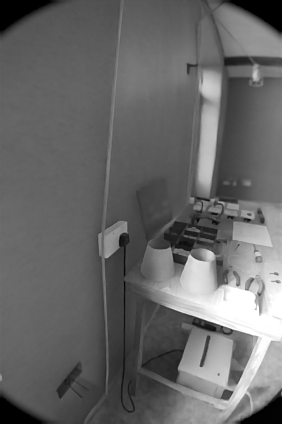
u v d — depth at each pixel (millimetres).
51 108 433
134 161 834
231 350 1028
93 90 542
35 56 365
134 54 688
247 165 4370
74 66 463
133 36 658
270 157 4103
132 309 1103
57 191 496
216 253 943
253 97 3890
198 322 1457
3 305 401
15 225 406
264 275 779
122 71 645
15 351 439
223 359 981
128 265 956
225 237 1102
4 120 344
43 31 362
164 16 844
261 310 607
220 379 880
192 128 1655
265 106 3842
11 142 367
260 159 4209
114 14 542
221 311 617
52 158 464
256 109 3939
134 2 613
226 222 1308
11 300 419
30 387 488
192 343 1082
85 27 459
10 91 341
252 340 1315
